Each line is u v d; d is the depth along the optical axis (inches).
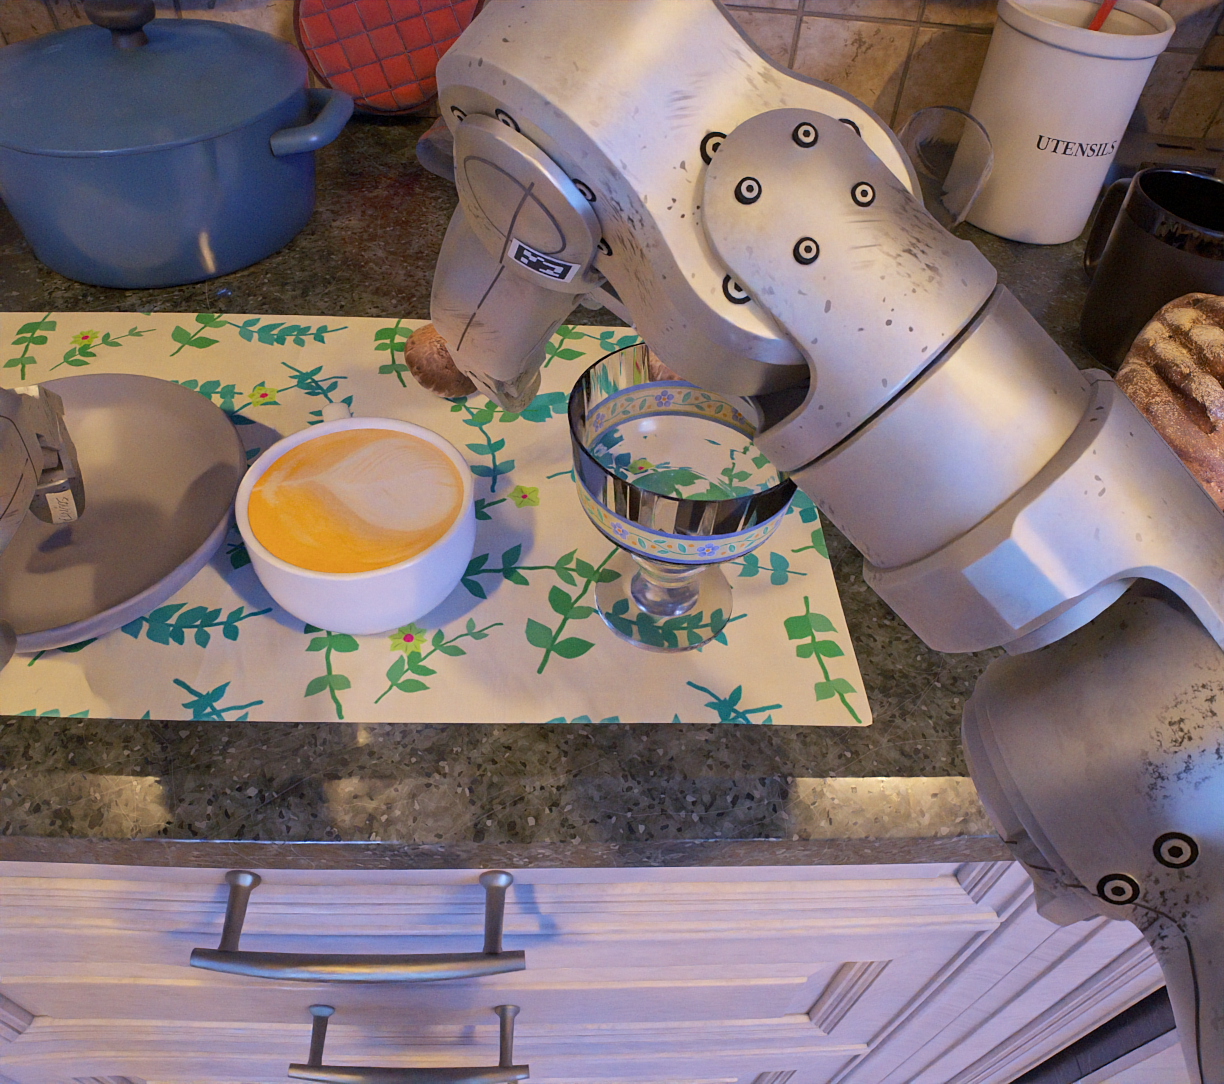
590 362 22.54
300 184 24.45
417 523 15.31
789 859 15.53
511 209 7.27
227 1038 26.55
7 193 21.68
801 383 8.87
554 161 6.86
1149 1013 28.00
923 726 16.05
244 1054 28.00
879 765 15.47
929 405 6.69
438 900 19.43
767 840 14.98
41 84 21.01
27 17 28.23
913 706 16.32
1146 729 6.80
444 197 27.64
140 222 21.67
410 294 24.03
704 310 6.84
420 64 28.27
